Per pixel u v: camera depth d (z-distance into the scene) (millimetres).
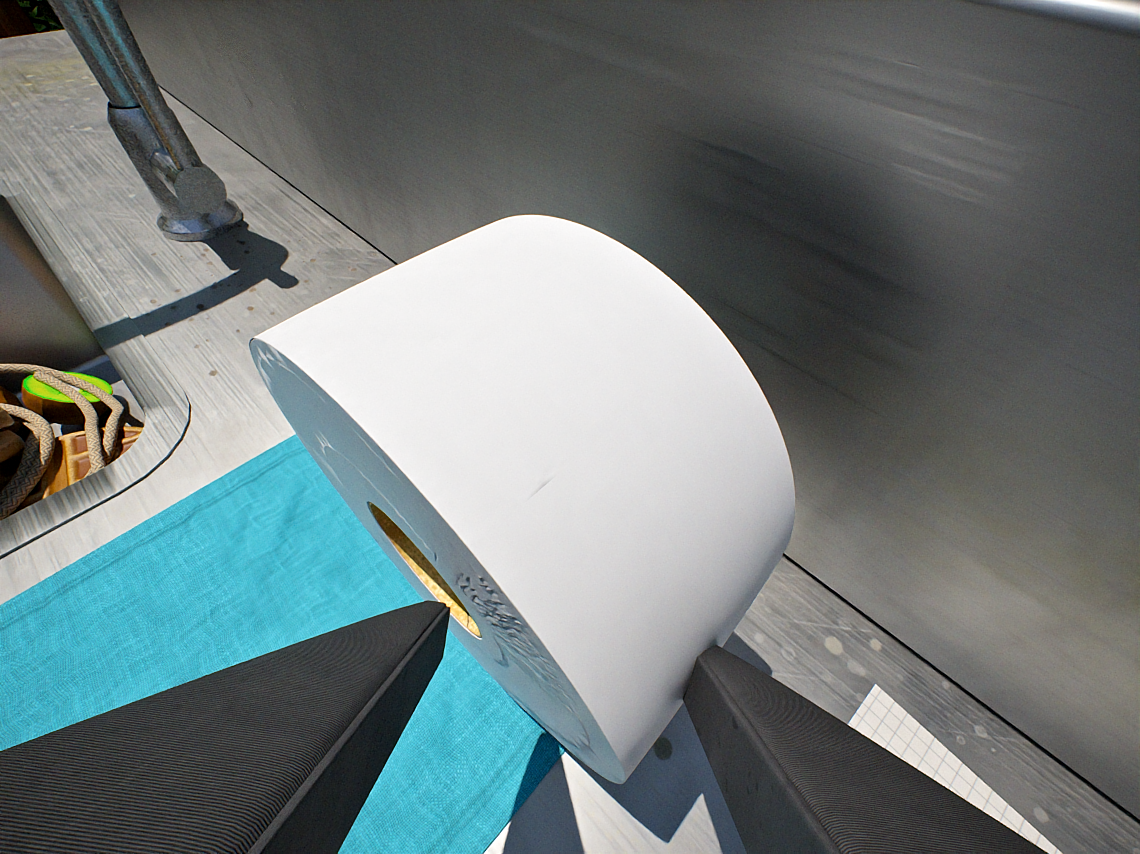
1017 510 133
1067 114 88
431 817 155
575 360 88
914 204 111
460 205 241
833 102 111
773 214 135
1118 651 135
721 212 146
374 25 211
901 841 51
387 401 78
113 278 318
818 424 163
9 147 423
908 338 128
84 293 305
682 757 169
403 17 196
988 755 172
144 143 304
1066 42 84
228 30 319
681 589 89
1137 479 110
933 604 171
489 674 181
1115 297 97
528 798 160
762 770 65
